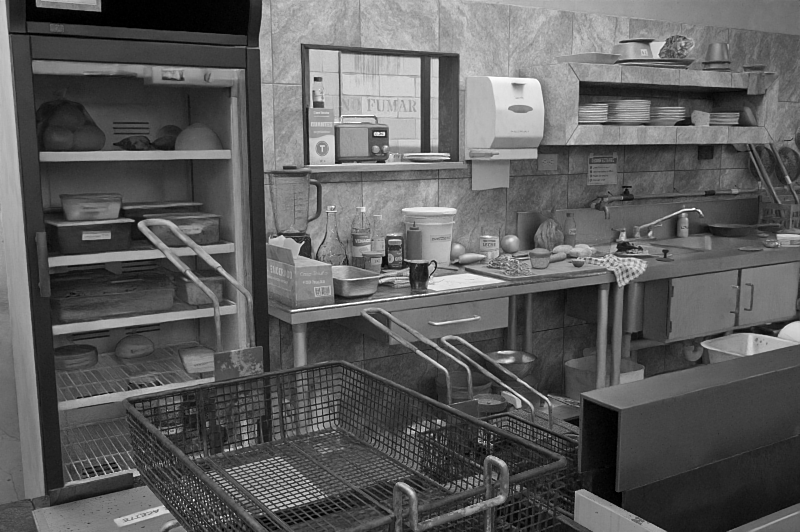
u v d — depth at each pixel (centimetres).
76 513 98.9
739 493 84.3
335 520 69.6
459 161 328.8
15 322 230.0
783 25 427.8
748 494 85.2
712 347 146.7
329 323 307.3
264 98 281.7
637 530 72.3
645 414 74.8
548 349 369.0
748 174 428.0
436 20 314.1
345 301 241.4
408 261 262.4
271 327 294.9
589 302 345.8
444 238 302.9
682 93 392.8
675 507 79.0
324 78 720.3
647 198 385.1
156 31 196.8
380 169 305.9
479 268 294.4
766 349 154.3
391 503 73.9
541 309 363.4
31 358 201.8
